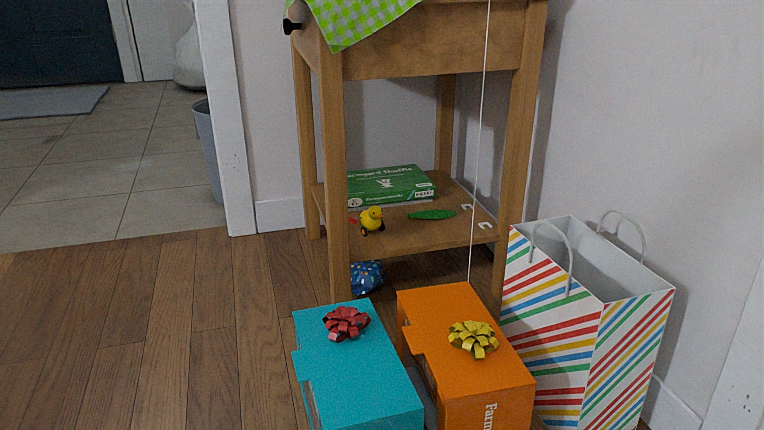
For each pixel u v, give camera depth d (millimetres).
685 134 707
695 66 678
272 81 1255
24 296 1164
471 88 1322
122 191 1650
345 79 860
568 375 761
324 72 838
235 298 1150
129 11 2825
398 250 1038
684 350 756
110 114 2390
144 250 1333
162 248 1341
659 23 725
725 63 637
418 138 1413
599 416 765
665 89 730
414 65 879
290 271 1242
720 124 654
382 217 1155
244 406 883
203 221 1468
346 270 1006
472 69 908
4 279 1224
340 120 878
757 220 622
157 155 1925
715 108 658
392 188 1192
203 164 1843
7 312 1114
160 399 898
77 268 1262
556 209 1025
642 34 758
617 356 719
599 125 872
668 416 790
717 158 664
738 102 627
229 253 1316
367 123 1359
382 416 651
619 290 796
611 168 857
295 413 869
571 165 960
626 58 794
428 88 1361
